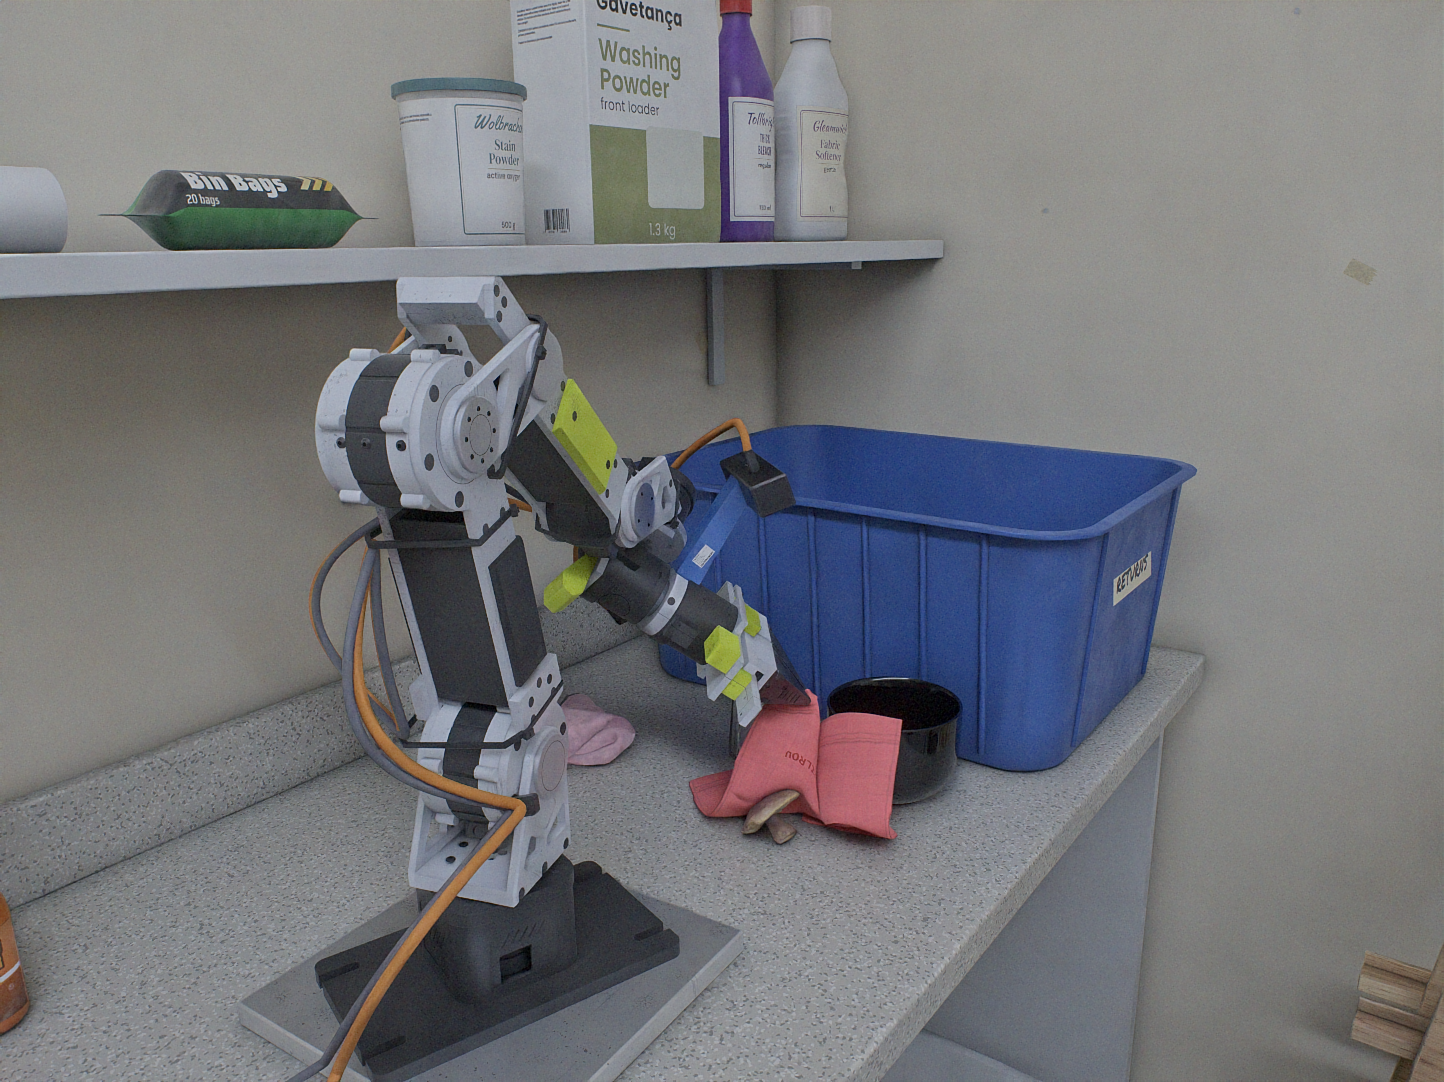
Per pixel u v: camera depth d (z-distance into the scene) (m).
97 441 0.838
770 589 1.112
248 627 0.962
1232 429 1.215
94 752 0.869
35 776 0.836
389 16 0.988
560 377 0.657
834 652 1.085
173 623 0.907
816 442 1.472
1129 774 1.355
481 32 1.072
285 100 0.920
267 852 0.892
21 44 0.758
